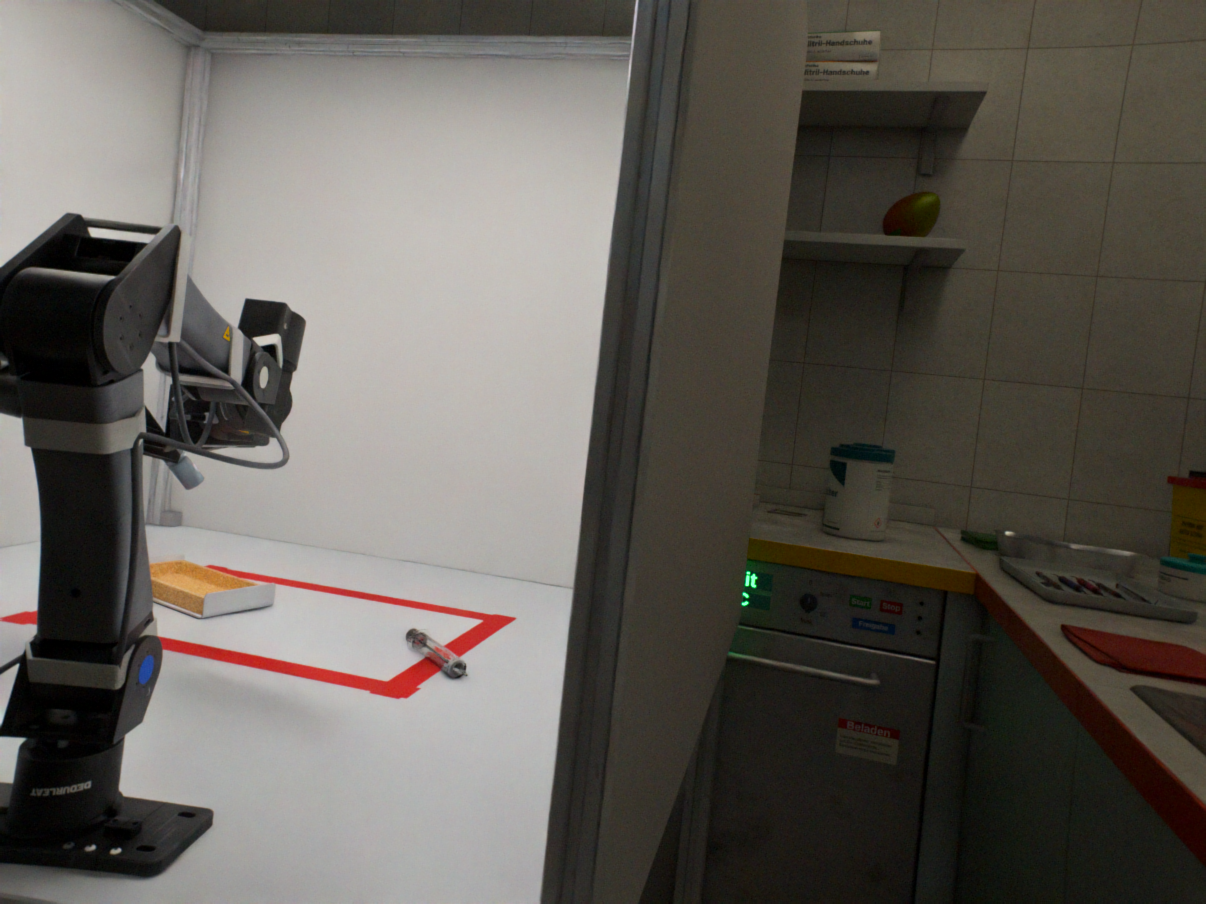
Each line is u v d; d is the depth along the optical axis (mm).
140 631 669
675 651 685
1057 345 1985
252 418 892
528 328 1578
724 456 903
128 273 583
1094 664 945
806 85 1892
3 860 619
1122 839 802
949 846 1487
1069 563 1587
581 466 1553
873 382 2086
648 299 482
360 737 857
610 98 1538
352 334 1667
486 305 1598
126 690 642
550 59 1565
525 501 1580
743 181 777
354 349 1666
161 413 1741
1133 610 1237
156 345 718
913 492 2064
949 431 2043
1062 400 1983
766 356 1387
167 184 1705
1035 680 1119
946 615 1486
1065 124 1981
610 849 498
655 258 481
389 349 1648
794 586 1550
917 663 1498
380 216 1651
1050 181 1988
